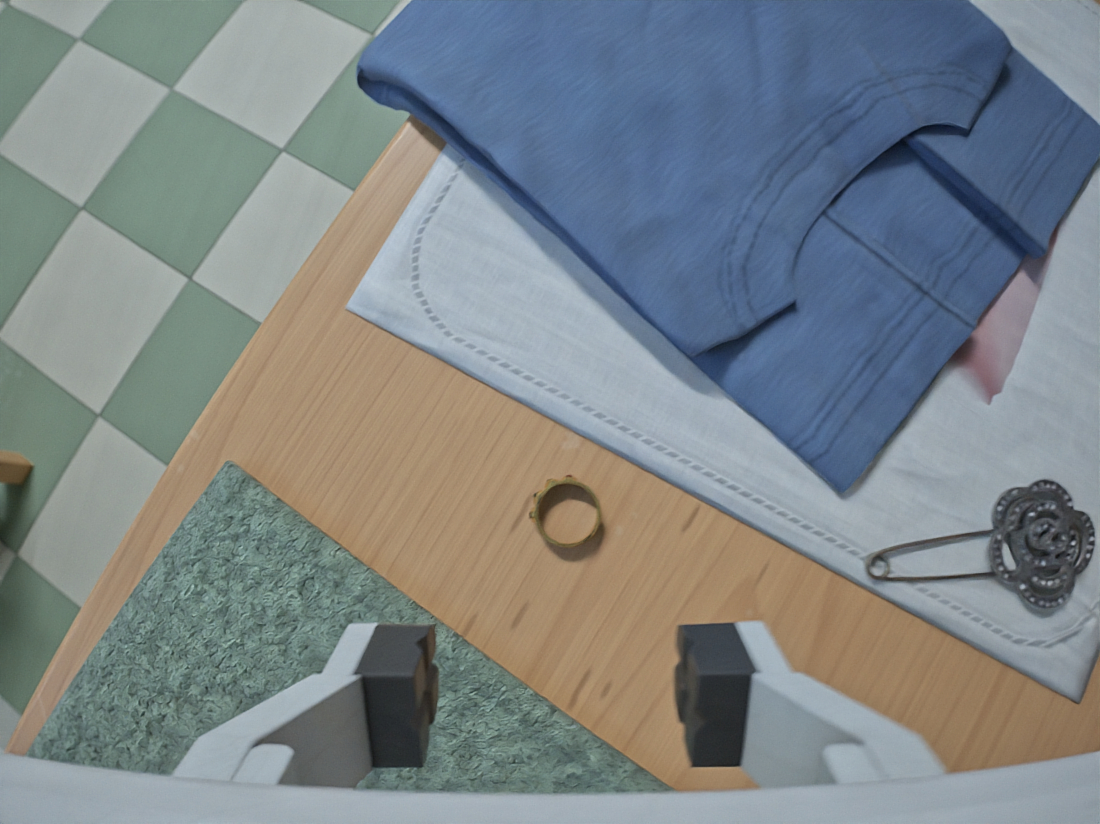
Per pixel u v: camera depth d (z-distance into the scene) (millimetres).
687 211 195
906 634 186
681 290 188
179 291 1139
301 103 1196
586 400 195
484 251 202
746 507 191
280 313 200
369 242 204
